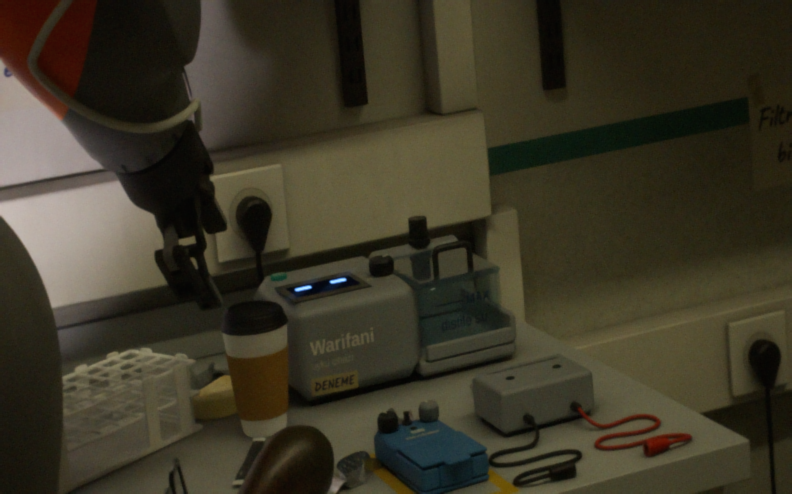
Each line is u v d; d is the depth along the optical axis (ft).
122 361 5.757
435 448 4.976
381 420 5.137
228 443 5.522
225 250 6.231
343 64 6.522
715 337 7.166
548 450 5.130
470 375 5.895
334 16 6.525
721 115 7.222
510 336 5.974
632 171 7.099
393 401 5.726
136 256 6.142
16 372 3.026
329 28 6.524
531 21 6.836
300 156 6.321
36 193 5.993
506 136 6.863
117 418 5.517
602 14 6.950
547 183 6.960
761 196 7.350
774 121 7.319
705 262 7.291
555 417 5.312
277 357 5.474
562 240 7.021
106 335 6.316
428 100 6.673
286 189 6.318
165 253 4.880
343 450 5.334
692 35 7.118
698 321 7.125
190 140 4.853
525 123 6.887
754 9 7.212
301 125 6.534
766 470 7.551
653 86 7.083
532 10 6.831
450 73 6.557
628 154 7.081
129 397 6.113
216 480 5.217
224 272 6.280
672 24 7.076
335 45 6.542
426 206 6.537
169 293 6.430
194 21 4.467
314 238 6.385
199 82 6.364
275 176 6.264
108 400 5.372
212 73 6.377
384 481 5.041
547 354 6.020
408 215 6.514
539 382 5.288
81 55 4.351
